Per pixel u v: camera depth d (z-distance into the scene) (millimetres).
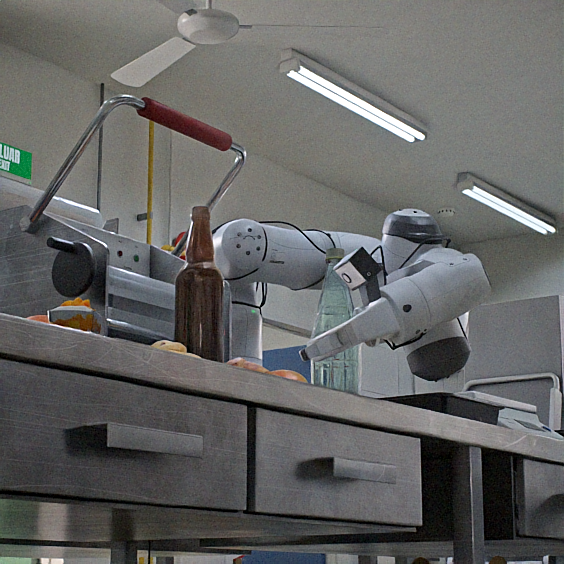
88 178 6397
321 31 4997
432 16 5772
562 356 5517
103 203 6462
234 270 2395
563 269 9015
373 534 2448
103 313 1901
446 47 6098
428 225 2440
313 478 1780
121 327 1952
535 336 5597
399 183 8106
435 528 2376
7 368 1356
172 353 1555
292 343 10222
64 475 1402
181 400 1575
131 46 6094
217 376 1618
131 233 6604
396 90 6617
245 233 2379
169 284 2054
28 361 1392
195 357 1590
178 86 6571
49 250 1990
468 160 7676
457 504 2152
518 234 9240
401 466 1971
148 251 2260
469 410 2219
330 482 1812
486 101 6761
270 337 10355
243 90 6621
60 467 1399
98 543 2735
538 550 2809
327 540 2503
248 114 6950
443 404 2157
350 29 4963
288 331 7761
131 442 1446
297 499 1743
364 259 1963
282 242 2449
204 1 5631
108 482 1455
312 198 8002
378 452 1923
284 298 7624
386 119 6736
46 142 6193
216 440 1620
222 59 6239
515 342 5646
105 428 1462
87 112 6452
